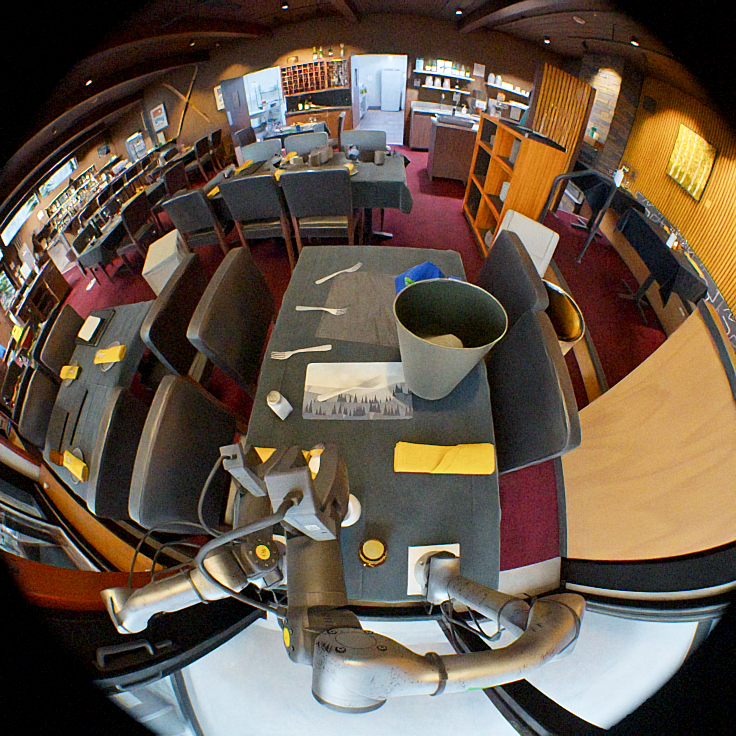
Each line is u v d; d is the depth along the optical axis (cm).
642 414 71.5
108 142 310.7
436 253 113.8
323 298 98.5
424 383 69.2
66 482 50.1
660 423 60.1
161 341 79.3
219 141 375.9
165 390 58.3
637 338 145.5
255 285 99.2
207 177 399.1
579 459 112.0
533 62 212.9
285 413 73.4
